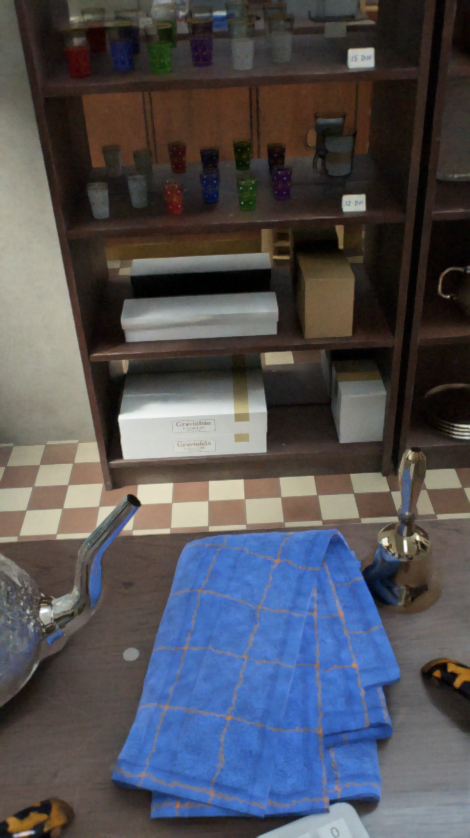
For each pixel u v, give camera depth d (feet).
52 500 6.863
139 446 6.699
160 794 1.467
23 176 6.073
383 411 6.659
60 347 6.989
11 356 7.027
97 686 1.715
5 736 1.622
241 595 1.770
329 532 1.848
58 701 1.687
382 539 1.844
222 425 6.597
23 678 1.594
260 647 1.655
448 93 5.756
